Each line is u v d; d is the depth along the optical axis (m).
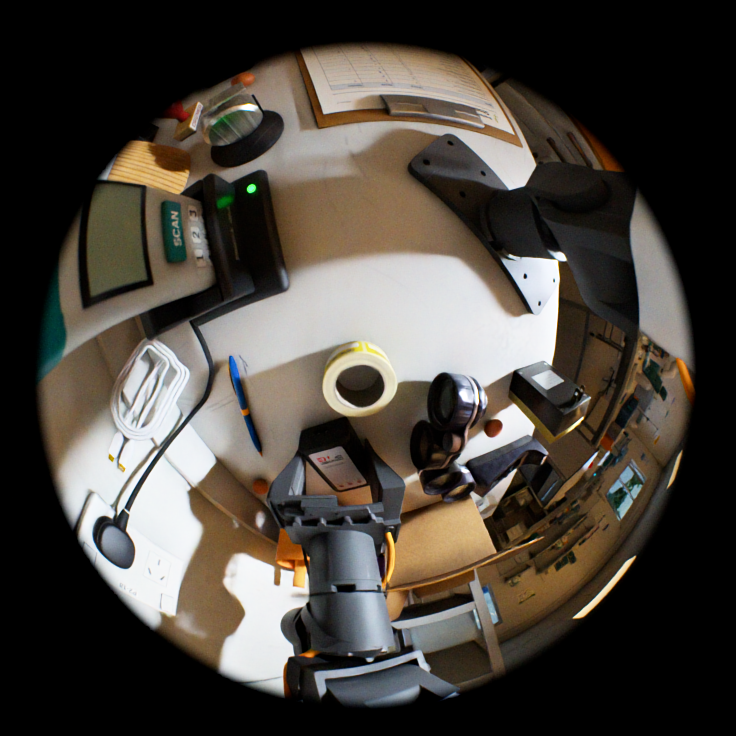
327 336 0.172
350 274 0.150
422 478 0.227
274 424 0.210
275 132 0.072
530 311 0.170
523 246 0.103
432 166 0.100
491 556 0.182
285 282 0.135
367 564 0.110
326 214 0.125
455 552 0.239
